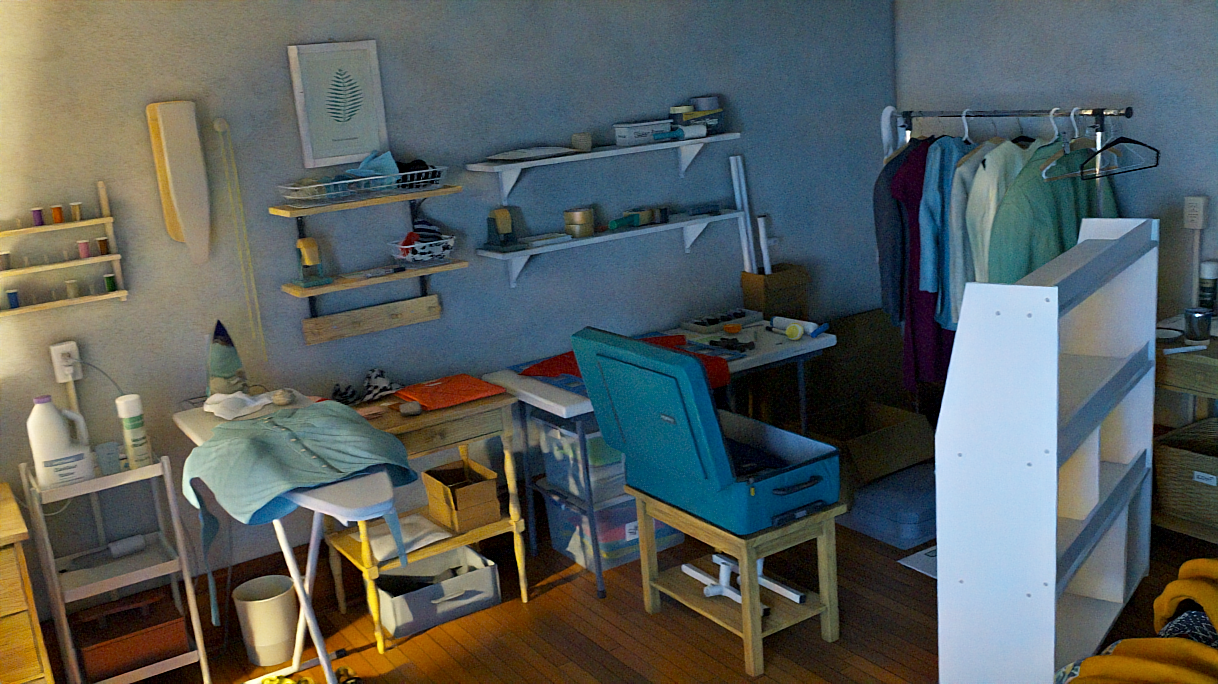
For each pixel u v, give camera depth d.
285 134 3.789
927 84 5.111
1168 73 4.157
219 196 3.704
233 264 3.762
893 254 4.684
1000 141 4.426
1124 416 3.557
